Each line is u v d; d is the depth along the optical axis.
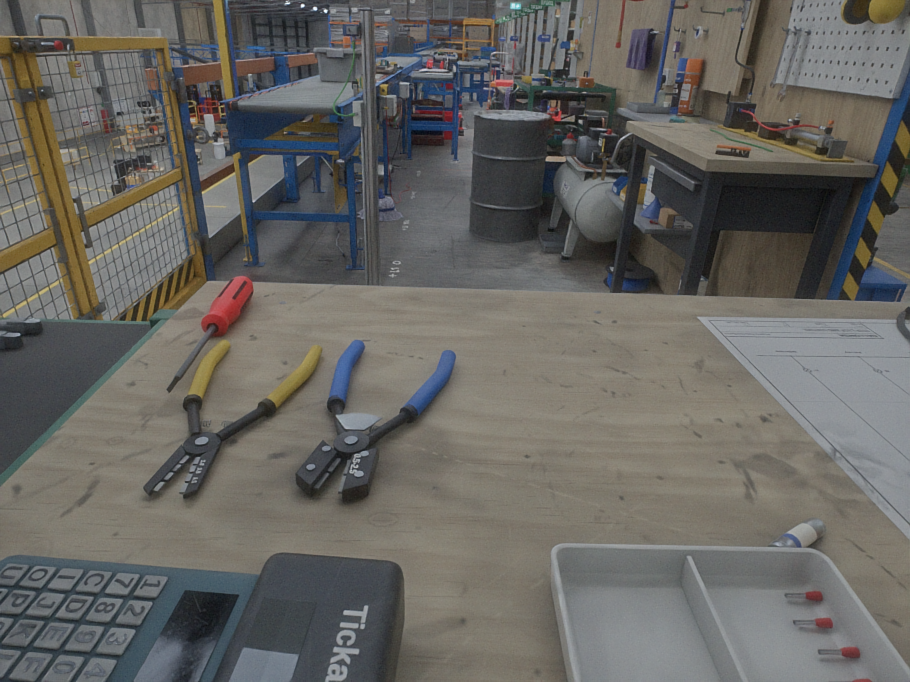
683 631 0.255
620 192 2.933
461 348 0.487
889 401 0.436
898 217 4.649
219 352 0.450
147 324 0.595
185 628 0.217
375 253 2.774
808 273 1.684
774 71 2.026
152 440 0.364
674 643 0.250
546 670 0.239
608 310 0.568
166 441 0.364
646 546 0.272
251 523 0.306
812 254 1.668
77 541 0.291
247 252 3.152
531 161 3.505
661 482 0.346
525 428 0.390
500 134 3.423
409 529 0.306
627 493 0.336
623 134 3.522
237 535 0.298
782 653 0.247
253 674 0.192
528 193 3.596
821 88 1.732
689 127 2.089
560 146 5.133
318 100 2.816
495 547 0.297
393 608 0.220
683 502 0.331
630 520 0.317
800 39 1.843
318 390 0.422
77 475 0.333
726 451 0.375
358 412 0.399
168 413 0.390
